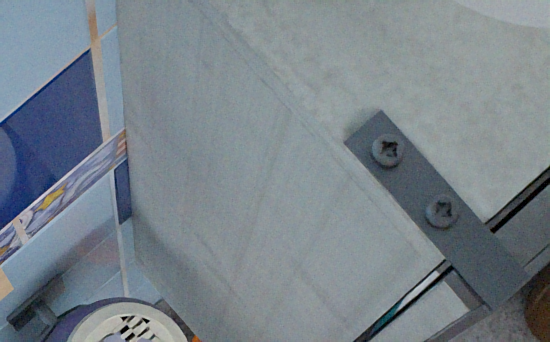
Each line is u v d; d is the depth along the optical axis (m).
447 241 0.430
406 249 0.456
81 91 0.612
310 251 0.574
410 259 0.461
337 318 0.623
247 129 0.516
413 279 0.475
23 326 0.984
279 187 0.540
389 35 0.438
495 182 0.434
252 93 0.476
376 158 0.429
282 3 0.440
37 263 0.842
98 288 1.081
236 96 0.496
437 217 0.426
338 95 0.437
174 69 0.543
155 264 1.010
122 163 0.788
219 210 0.671
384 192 0.433
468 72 0.437
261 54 0.438
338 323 0.629
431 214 0.426
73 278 0.969
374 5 0.439
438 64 0.437
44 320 0.932
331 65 0.438
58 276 0.912
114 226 0.921
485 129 0.435
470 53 0.438
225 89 0.501
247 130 0.517
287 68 0.437
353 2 0.439
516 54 0.438
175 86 0.562
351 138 0.433
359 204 0.464
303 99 0.436
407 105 0.436
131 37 0.563
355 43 0.438
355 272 0.536
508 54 0.438
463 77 0.437
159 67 0.561
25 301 0.913
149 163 0.736
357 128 0.435
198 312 1.002
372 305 0.551
